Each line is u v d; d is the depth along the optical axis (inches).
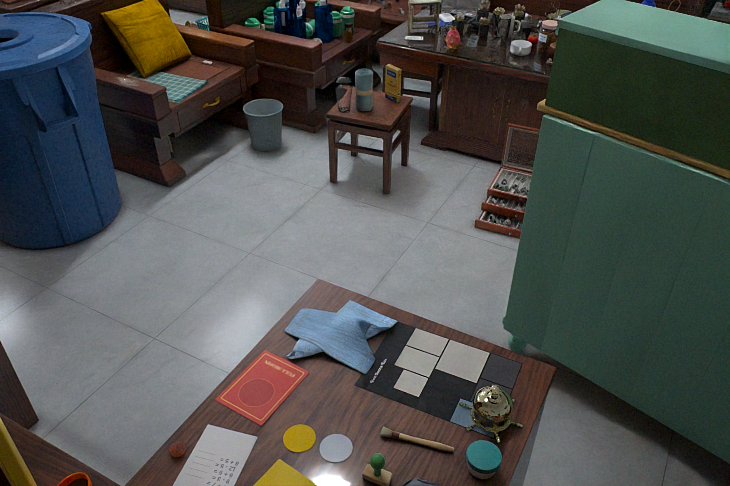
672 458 80.68
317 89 167.82
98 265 110.50
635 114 64.67
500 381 52.53
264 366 53.65
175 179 131.01
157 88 120.18
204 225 119.84
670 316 71.26
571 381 90.48
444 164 137.67
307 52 138.10
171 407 86.73
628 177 67.40
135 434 83.30
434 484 43.95
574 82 67.83
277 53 142.20
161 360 93.39
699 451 81.50
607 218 71.41
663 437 83.15
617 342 78.14
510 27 134.41
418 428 48.89
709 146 60.93
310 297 60.53
